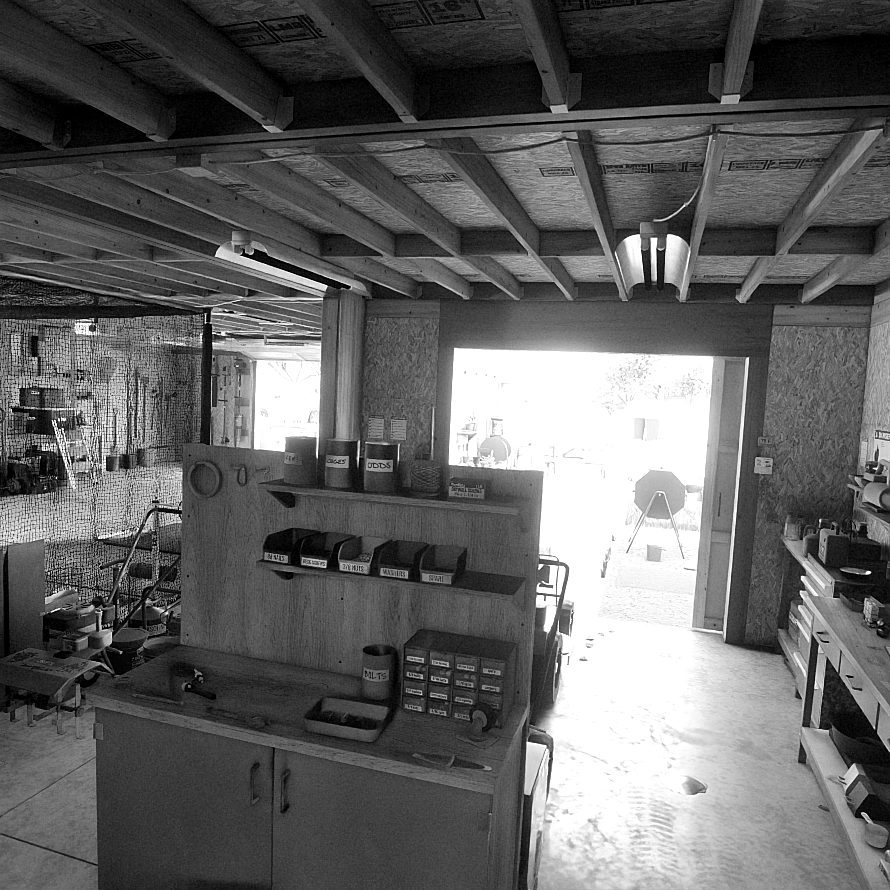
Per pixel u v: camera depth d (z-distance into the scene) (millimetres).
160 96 2147
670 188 2910
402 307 5921
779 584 5204
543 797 2599
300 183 2979
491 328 5709
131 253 4370
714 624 5560
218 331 10614
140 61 1944
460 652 1989
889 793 2917
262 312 8150
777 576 5205
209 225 3764
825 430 5046
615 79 1793
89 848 2658
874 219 3190
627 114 1832
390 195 2880
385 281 5139
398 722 1967
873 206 2986
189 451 2393
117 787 2060
